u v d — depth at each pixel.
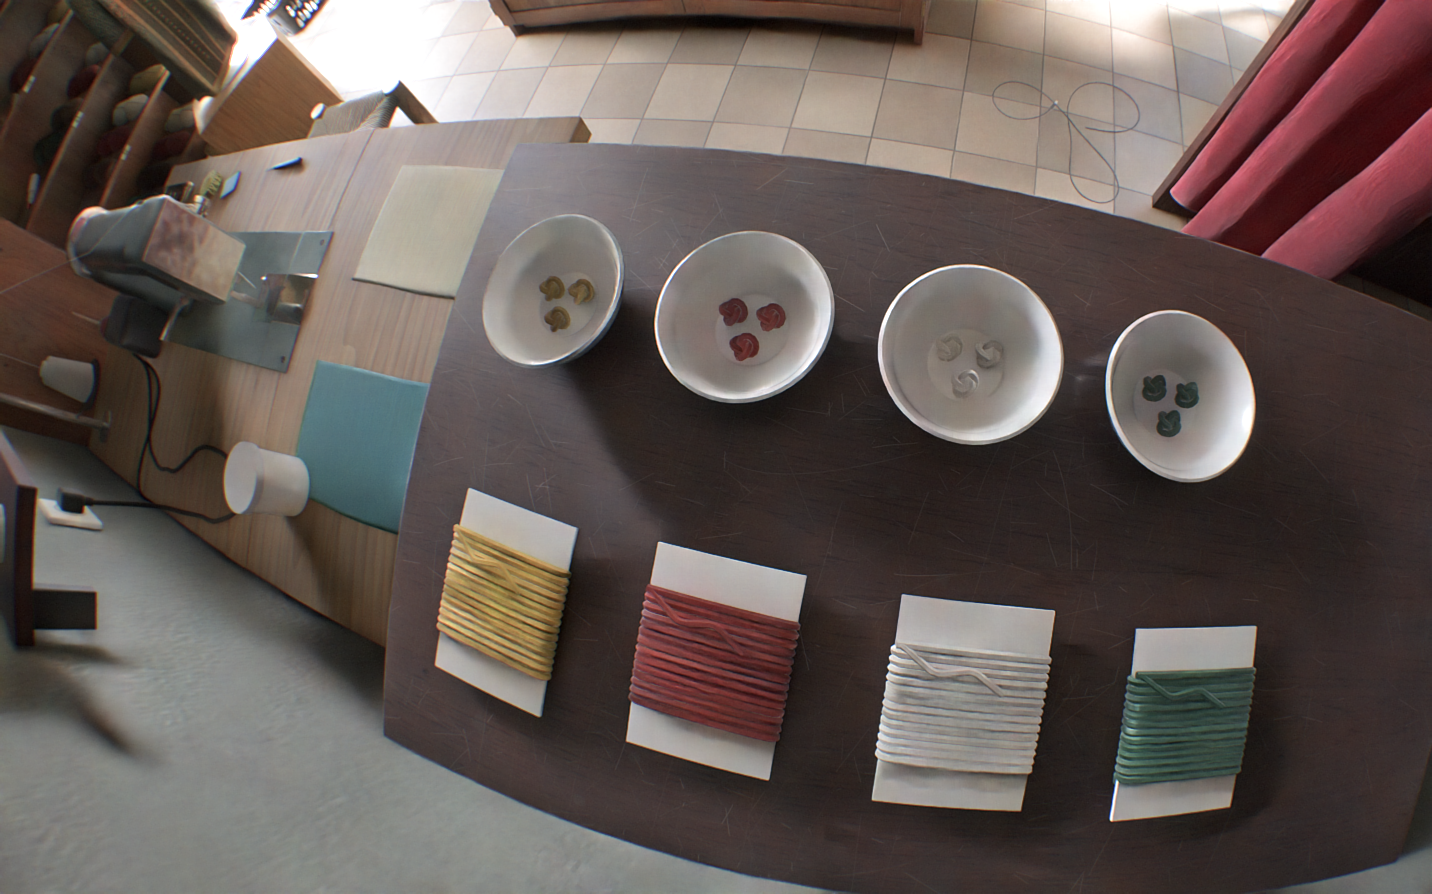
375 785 0.247
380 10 1.541
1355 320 0.375
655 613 0.319
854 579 0.338
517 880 0.226
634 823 0.307
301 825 0.173
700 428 0.351
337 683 0.347
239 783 0.168
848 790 0.316
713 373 0.344
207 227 0.359
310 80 1.212
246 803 0.159
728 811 0.311
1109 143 1.411
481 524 0.328
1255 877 0.301
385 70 1.469
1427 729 0.318
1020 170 1.386
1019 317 0.349
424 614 0.325
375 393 0.492
